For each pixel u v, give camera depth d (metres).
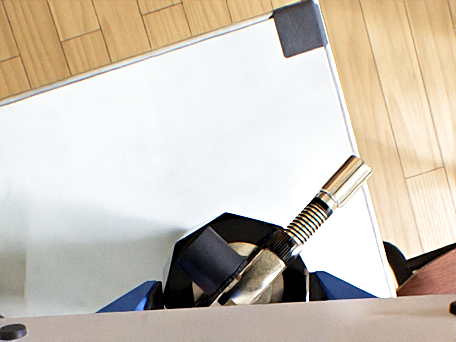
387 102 1.001
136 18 0.977
